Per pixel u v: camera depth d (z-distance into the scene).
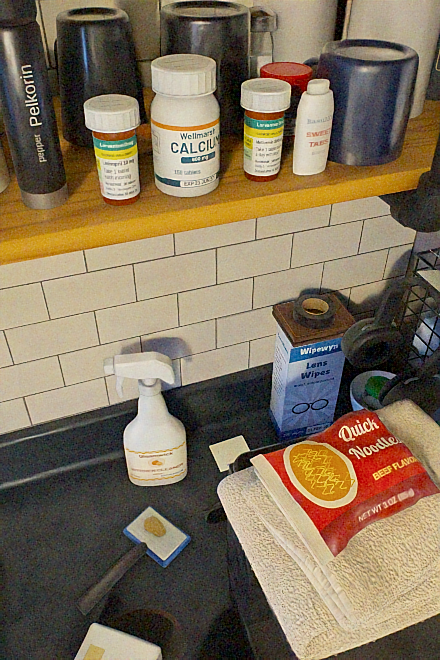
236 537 0.677
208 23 0.488
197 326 0.919
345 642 0.469
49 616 0.785
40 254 0.413
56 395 0.899
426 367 0.726
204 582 0.823
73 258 0.765
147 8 0.616
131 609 0.793
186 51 0.504
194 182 0.441
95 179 0.473
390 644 0.479
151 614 0.788
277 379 0.978
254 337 0.983
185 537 0.861
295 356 0.898
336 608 0.441
